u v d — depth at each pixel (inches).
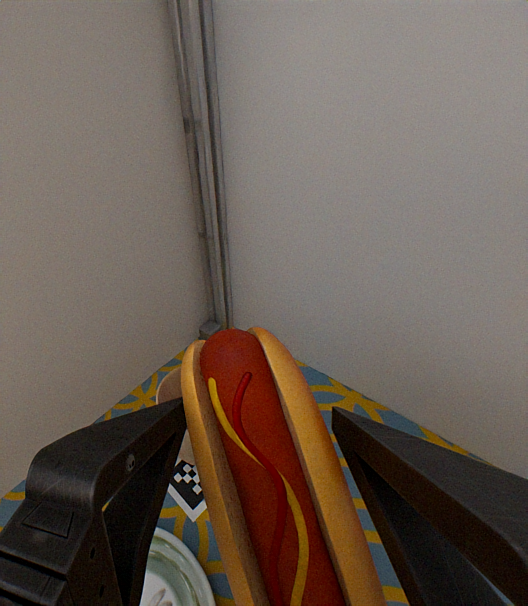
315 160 7.88
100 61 7.60
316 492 3.77
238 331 4.46
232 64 8.21
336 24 6.17
